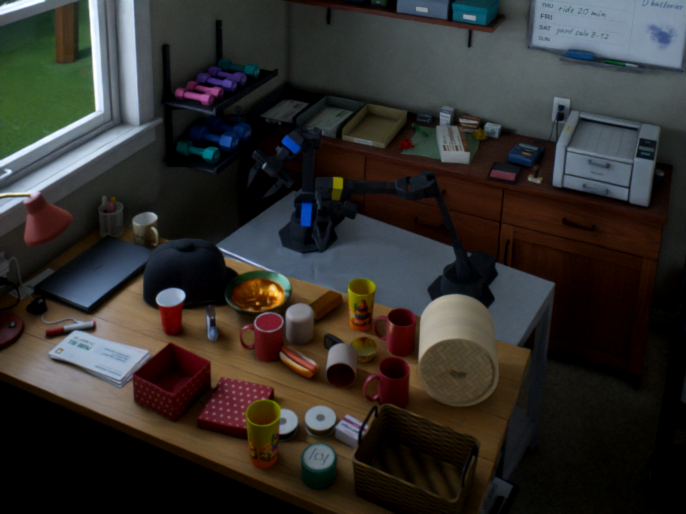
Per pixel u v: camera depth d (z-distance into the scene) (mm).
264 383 2072
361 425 1773
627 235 2960
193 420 1946
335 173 3427
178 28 3046
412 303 2519
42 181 2480
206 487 2628
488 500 2095
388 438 1896
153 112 2946
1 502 2366
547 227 3083
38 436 2621
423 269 2697
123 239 2690
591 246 3028
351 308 2271
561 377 3170
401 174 3294
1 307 2331
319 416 1940
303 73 3920
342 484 1782
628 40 3232
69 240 2633
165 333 2241
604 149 3035
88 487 2568
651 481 2628
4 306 2336
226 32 3374
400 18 3395
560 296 3138
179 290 2263
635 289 3004
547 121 3465
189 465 1943
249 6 3525
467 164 3235
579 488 2670
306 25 3848
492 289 2602
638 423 2952
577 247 3052
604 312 3078
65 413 2094
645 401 3060
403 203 3323
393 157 3276
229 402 1968
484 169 3198
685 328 2458
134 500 2522
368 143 3372
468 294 2495
